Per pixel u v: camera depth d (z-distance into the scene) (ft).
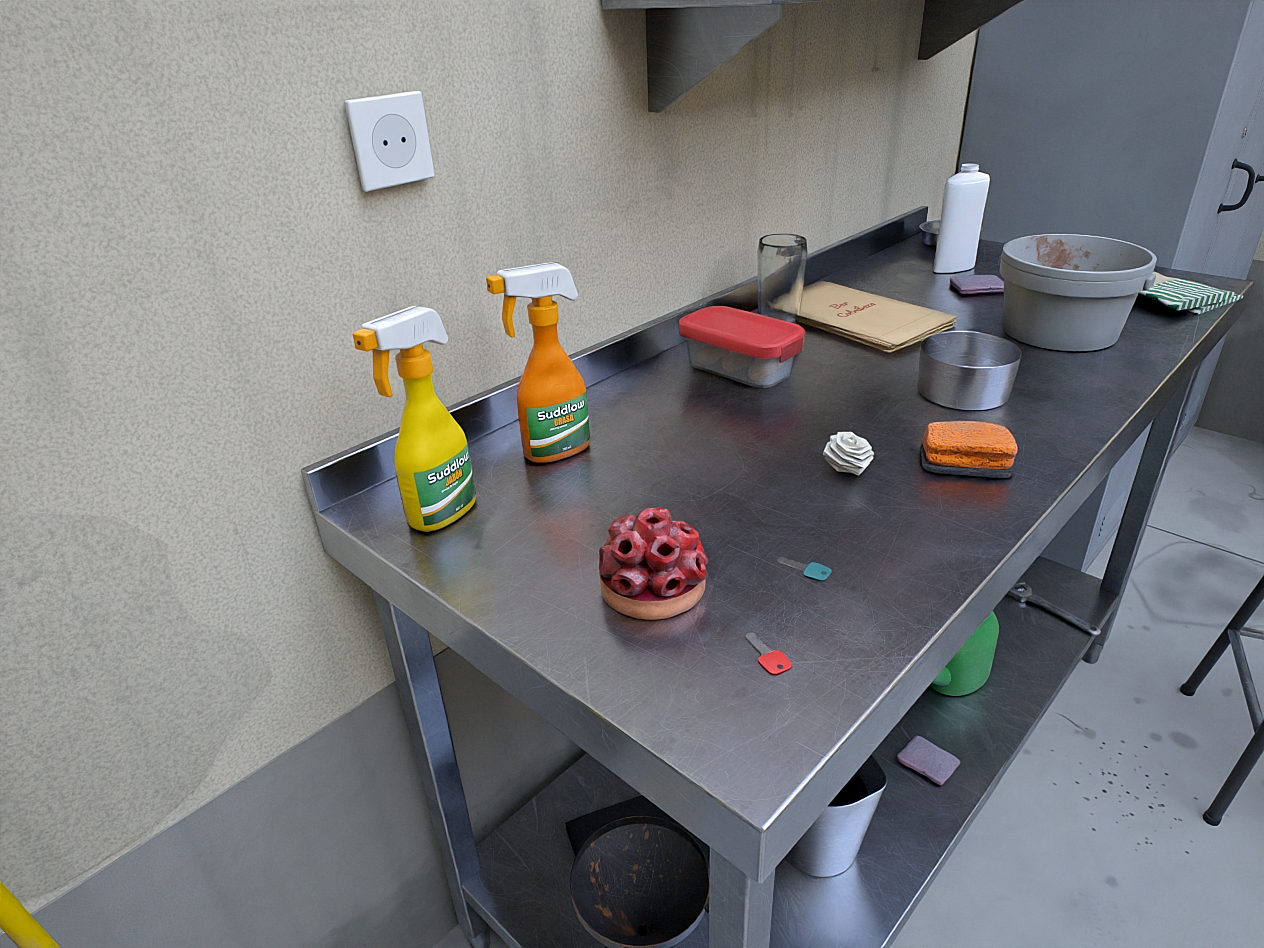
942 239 4.782
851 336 4.065
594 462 3.131
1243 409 8.447
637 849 3.517
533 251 3.339
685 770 1.891
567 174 3.336
